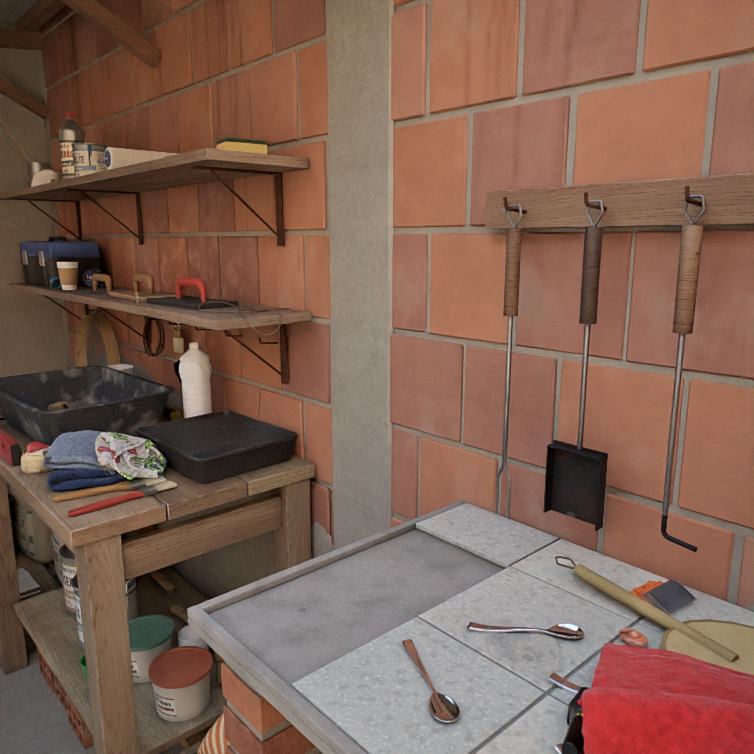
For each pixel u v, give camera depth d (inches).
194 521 55.81
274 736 33.84
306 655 30.93
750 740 21.40
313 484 63.24
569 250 39.49
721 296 33.27
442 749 24.59
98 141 92.62
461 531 43.10
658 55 34.03
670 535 37.13
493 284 43.92
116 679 51.96
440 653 30.32
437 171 46.39
